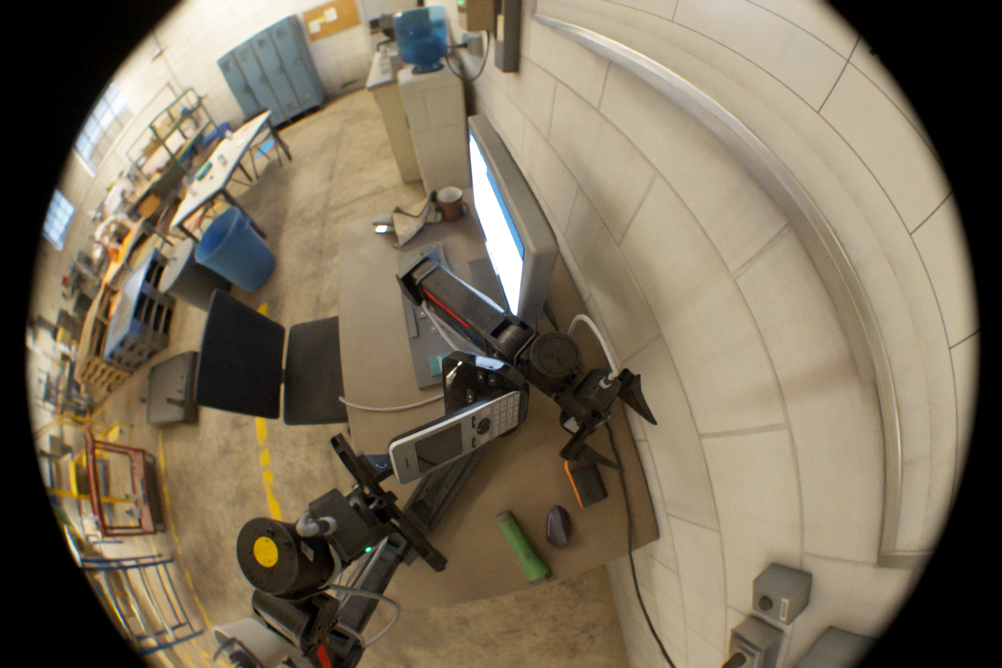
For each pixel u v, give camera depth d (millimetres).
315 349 1034
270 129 1882
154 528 781
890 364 76
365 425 676
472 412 269
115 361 1037
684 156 276
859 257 95
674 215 347
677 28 138
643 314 516
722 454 353
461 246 849
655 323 484
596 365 731
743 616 233
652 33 174
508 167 385
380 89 1154
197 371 560
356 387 707
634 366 602
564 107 497
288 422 953
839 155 73
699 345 378
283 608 125
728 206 245
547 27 365
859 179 64
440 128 1288
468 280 809
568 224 729
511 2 365
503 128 961
